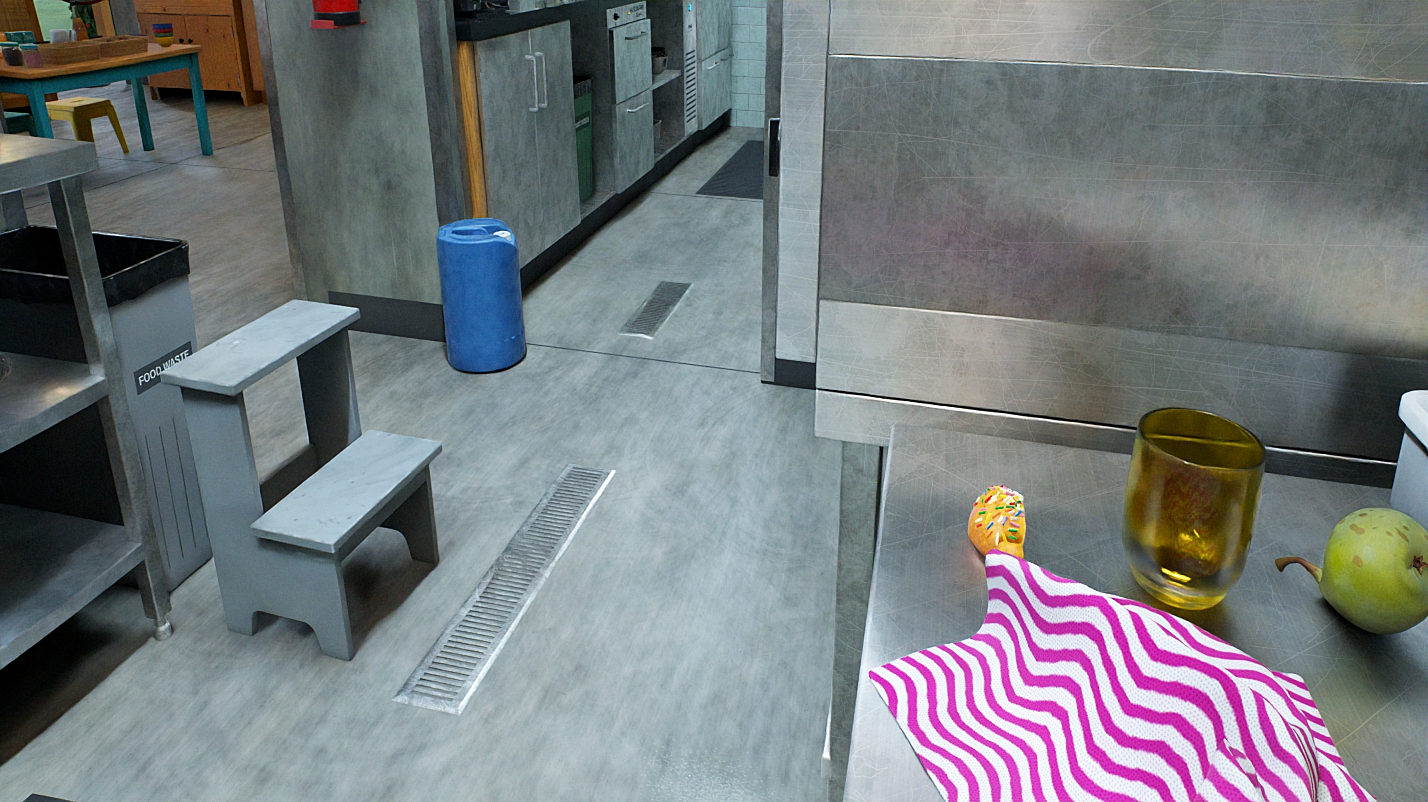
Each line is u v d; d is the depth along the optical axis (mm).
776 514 2451
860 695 512
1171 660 446
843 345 826
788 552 2303
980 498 653
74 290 1749
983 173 752
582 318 3649
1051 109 726
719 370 3243
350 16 2978
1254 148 700
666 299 3842
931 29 729
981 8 716
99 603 2101
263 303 3725
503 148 3497
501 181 3499
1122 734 451
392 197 3283
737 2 6878
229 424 1844
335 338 2124
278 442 2755
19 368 1827
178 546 2146
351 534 1885
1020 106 731
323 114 3249
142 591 1957
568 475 2603
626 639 2019
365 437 2198
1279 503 690
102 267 2166
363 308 3456
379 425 2855
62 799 1637
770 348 3106
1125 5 692
